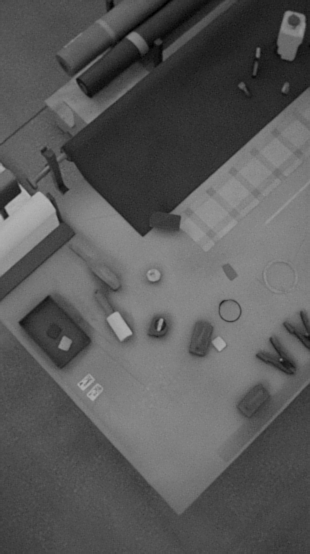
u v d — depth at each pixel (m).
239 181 3.070
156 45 3.513
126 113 3.067
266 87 3.204
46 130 4.086
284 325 2.874
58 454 3.563
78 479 3.528
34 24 4.296
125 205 3.034
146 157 3.100
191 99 3.182
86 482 3.524
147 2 3.586
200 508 3.490
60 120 3.978
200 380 2.823
